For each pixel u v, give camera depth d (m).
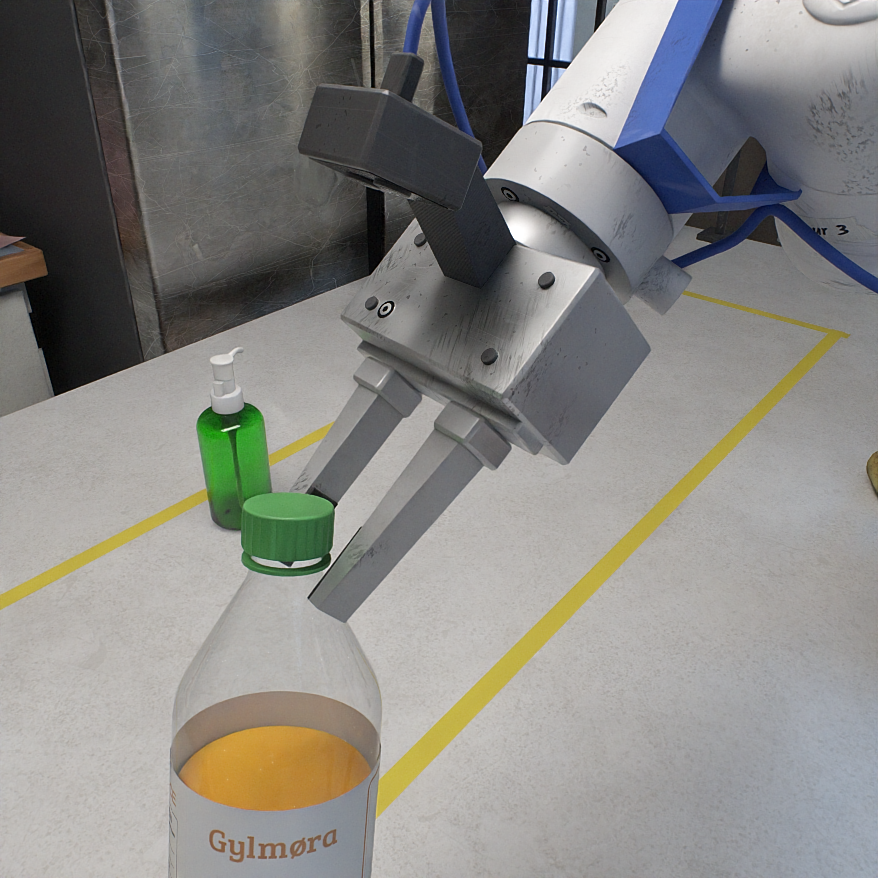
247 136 1.176
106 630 0.656
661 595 0.701
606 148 0.290
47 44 1.075
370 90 0.242
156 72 1.041
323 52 1.230
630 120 0.289
